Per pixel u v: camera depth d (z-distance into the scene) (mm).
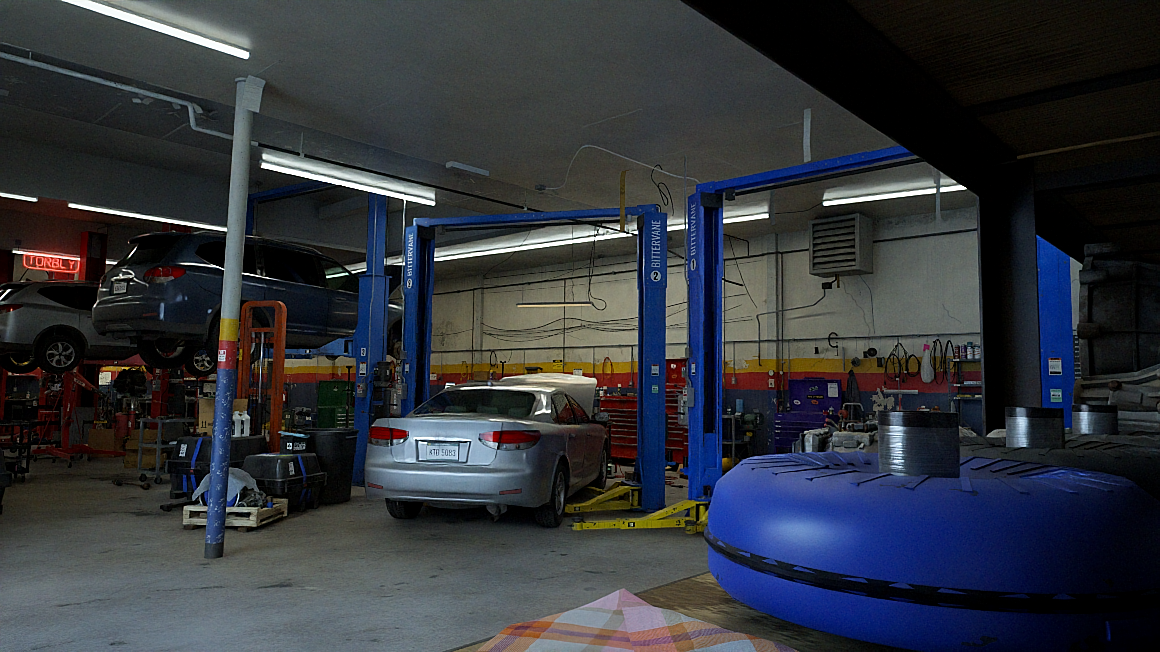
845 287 11510
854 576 419
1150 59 935
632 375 14220
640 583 5472
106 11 5080
